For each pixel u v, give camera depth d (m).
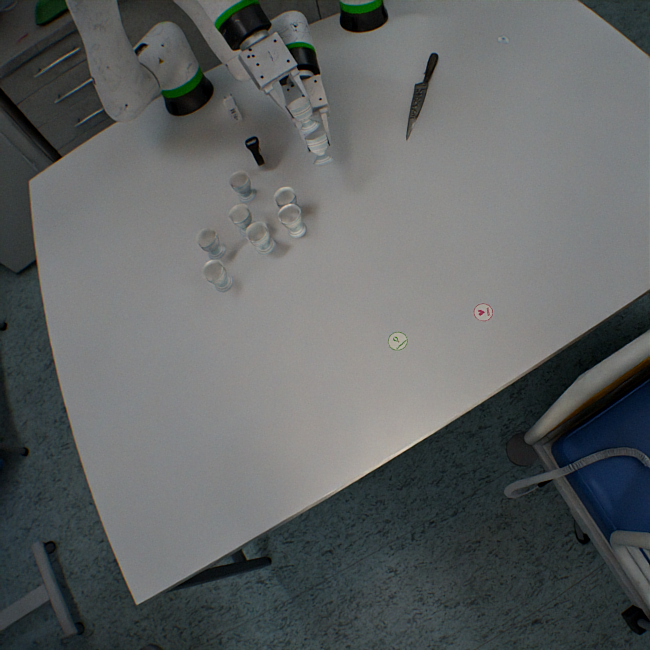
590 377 0.670
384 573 1.465
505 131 1.156
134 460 0.852
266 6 1.596
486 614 1.430
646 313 1.806
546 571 1.482
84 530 1.439
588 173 1.119
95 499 0.818
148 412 0.888
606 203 1.090
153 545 0.798
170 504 0.828
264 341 0.949
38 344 1.679
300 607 1.412
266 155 1.115
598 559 1.497
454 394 0.925
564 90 1.220
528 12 1.351
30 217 1.592
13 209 1.501
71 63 1.279
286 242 1.029
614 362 0.663
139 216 1.050
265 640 1.365
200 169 1.100
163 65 0.978
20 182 1.439
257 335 0.953
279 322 0.964
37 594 1.254
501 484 1.577
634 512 0.911
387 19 1.315
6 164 1.337
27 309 1.733
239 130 1.146
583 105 1.203
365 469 0.871
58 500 1.467
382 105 1.179
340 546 1.489
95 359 0.921
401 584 1.455
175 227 1.039
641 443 0.959
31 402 1.591
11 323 1.706
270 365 0.932
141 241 1.025
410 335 0.963
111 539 0.794
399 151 1.124
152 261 1.007
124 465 0.847
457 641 1.397
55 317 0.951
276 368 0.931
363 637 1.389
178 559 0.793
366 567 1.469
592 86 1.232
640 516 0.908
